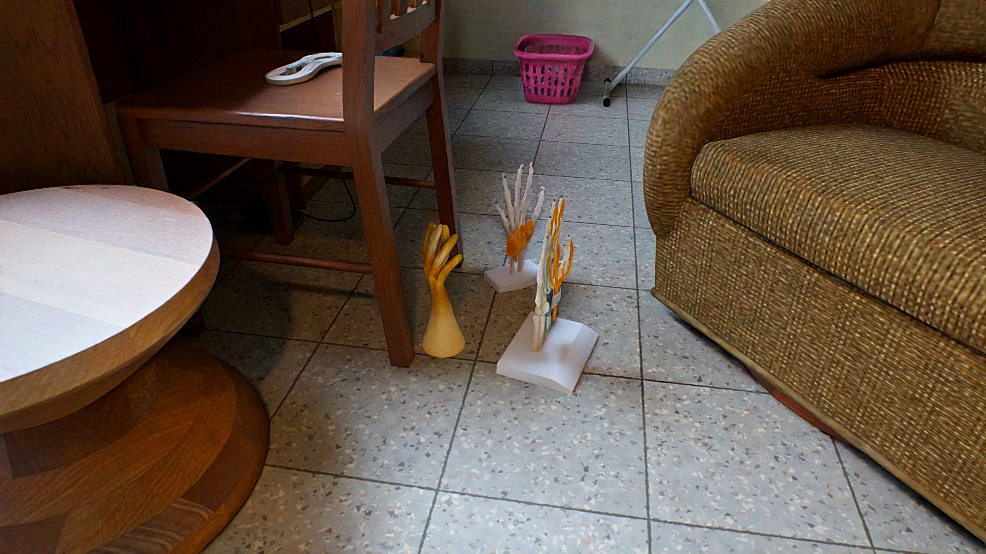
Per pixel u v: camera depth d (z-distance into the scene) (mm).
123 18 1485
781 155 967
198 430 869
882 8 1097
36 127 969
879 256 798
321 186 1809
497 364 1125
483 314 1291
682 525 869
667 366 1159
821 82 1142
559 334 1200
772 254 975
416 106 1150
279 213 1479
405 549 833
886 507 895
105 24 1448
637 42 2722
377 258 1032
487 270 1405
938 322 759
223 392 953
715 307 1128
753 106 1077
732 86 1037
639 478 939
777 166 938
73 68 905
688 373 1143
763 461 968
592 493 915
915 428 842
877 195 843
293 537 846
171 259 767
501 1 2724
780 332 1008
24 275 732
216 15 1446
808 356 972
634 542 846
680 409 1064
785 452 984
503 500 903
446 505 894
